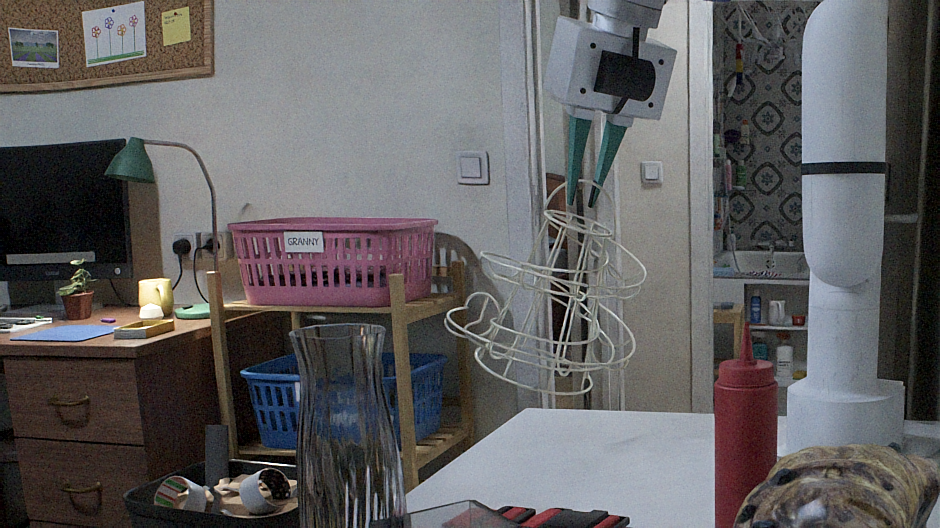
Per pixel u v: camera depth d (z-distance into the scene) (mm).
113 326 2081
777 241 6604
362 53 2302
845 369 1032
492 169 2346
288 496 1785
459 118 2323
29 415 1932
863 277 936
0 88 2360
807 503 545
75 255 2301
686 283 3637
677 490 979
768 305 5098
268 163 2380
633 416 1278
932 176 1932
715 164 5919
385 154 2355
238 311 2162
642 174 3546
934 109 1942
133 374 1889
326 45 2303
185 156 2389
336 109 2338
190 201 2416
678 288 3644
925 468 648
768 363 775
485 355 2456
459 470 1036
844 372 1033
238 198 2406
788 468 617
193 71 2319
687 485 996
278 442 2191
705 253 3596
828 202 900
